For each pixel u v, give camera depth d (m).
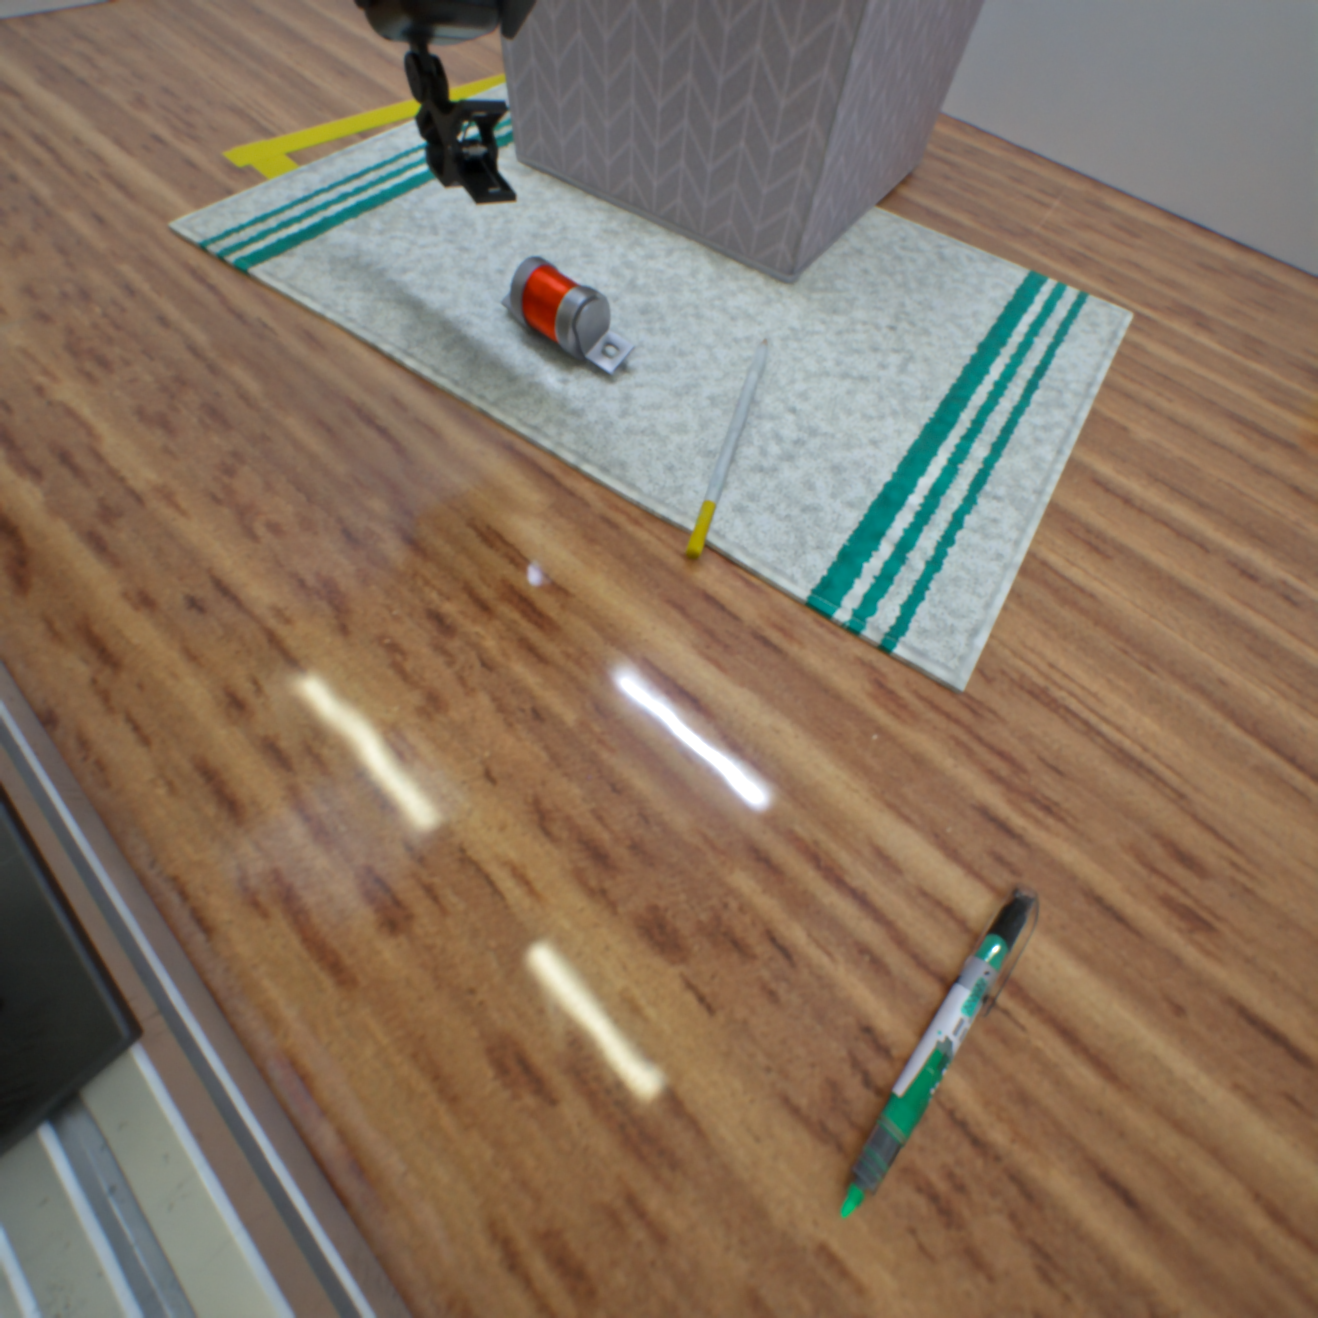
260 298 0.356
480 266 0.383
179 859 0.206
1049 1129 0.188
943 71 0.425
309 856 0.209
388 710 0.238
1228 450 0.360
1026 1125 0.188
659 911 0.210
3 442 0.288
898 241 0.441
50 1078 0.140
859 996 0.202
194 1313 0.128
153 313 0.342
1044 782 0.245
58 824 0.193
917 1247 0.172
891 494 0.313
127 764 0.220
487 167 0.252
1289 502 0.341
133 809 0.212
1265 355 0.414
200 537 0.270
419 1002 0.191
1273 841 0.241
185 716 0.230
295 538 0.274
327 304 0.352
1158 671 0.277
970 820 0.235
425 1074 0.182
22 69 0.470
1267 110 0.439
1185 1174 0.185
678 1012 0.195
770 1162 0.179
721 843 0.223
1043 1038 0.200
